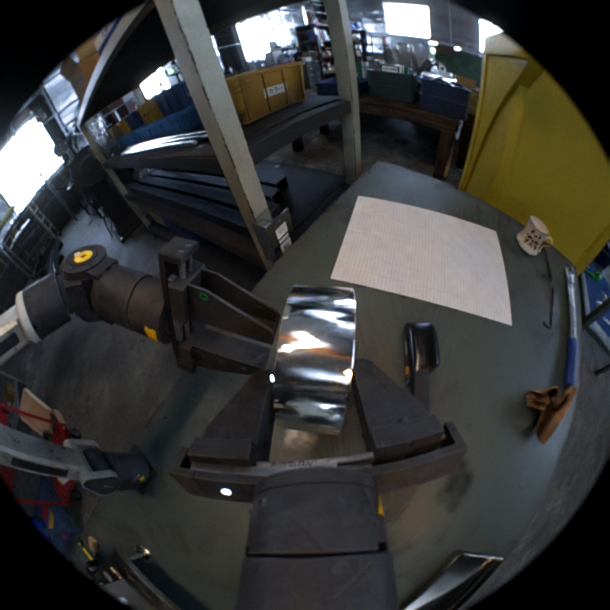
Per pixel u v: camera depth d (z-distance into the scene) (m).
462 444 0.078
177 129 0.554
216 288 0.181
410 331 0.334
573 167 0.276
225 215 0.730
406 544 0.212
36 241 2.717
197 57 0.168
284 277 0.496
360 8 3.034
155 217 1.510
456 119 0.951
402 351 0.382
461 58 3.180
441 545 0.191
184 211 0.900
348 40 0.307
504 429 0.268
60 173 2.489
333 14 0.227
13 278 2.349
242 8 0.242
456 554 0.161
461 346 0.362
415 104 1.121
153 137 0.674
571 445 0.452
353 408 0.353
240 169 0.379
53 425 0.953
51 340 1.491
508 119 0.371
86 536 0.205
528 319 0.347
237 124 0.311
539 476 0.185
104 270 0.167
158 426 0.380
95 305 0.165
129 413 1.026
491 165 0.615
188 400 0.400
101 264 0.171
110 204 1.592
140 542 0.236
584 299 0.591
